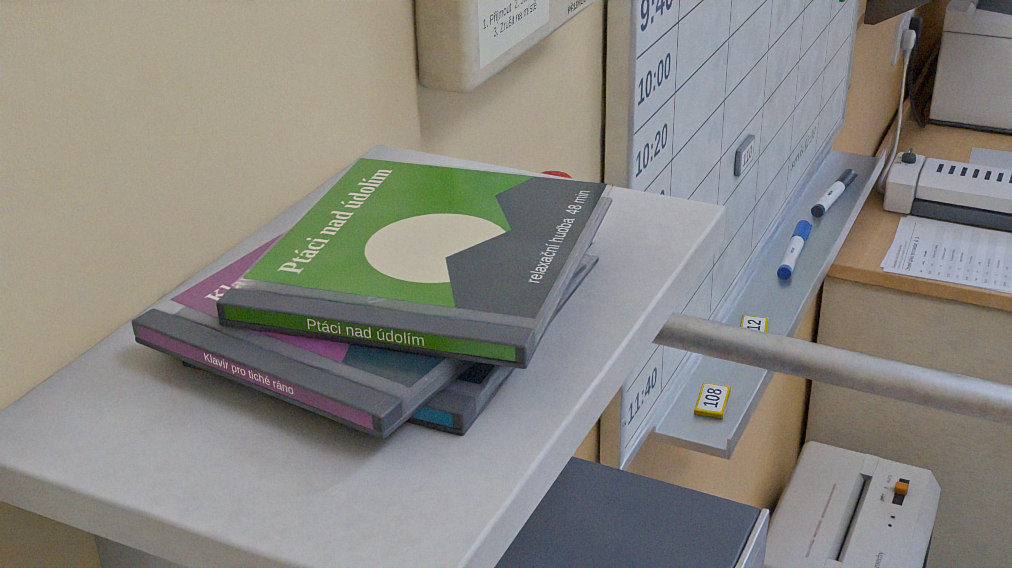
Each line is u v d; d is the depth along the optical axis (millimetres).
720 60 1201
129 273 518
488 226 519
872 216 2208
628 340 499
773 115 1457
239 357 455
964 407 690
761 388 1289
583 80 942
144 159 513
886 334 2092
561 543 632
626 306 520
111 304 512
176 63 519
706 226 582
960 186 2154
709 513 649
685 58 1096
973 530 2194
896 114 2591
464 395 448
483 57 697
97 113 483
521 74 837
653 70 1022
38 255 470
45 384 481
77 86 471
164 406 465
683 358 1303
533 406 459
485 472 426
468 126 779
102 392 475
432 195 547
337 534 400
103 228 499
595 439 1151
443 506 411
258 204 592
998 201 2127
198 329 473
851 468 2064
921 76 2695
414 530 401
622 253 561
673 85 1080
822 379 723
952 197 2159
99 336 509
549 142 906
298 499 416
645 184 1064
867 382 710
